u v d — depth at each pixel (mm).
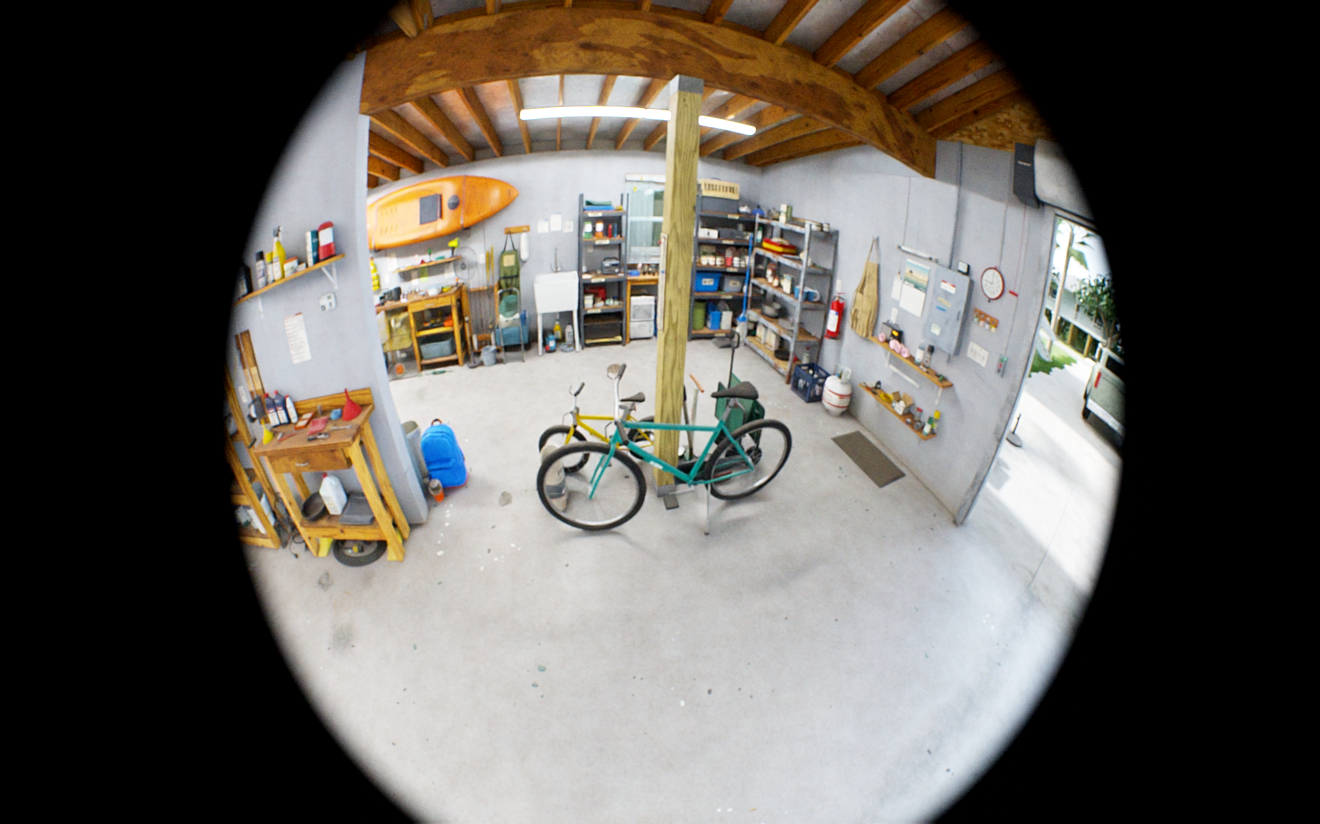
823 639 1618
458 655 1342
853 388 3654
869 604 1775
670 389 2205
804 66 1496
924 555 2038
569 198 4181
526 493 2448
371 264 3364
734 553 2161
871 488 2688
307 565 1341
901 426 3000
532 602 1732
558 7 1101
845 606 1787
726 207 4416
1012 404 1704
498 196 3616
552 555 2033
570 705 1277
